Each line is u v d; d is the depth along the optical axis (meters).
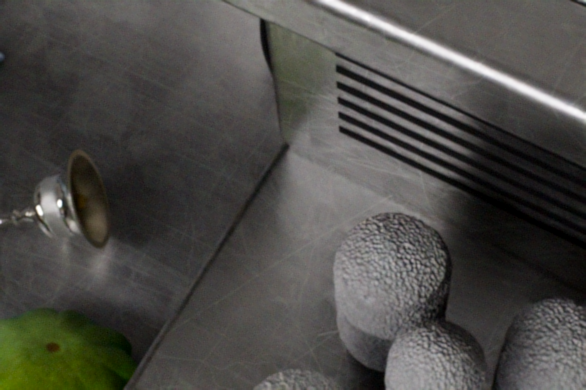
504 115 0.510
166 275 1.006
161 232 1.022
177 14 1.110
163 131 1.061
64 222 0.980
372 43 0.517
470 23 0.502
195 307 0.742
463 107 0.522
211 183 1.038
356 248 0.615
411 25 0.503
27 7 1.122
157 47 1.096
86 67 1.092
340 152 0.747
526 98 0.492
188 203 1.032
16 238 1.027
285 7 0.529
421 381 0.549
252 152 1.048
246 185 1.036
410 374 0.552
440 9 0.505
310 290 0.742
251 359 0.726
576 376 0.581
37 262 1.017
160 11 1.112
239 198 1.031
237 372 0.724
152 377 0.725
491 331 0.726
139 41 1.100
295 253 0.753
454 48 0.498
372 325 0.624
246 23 1.102
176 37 1.100
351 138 0.723
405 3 0.507
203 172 1.043
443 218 0.749
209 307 0.741
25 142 1.064
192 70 1.085
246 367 0.725
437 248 0.615
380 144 0.711
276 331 0.733
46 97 1.081
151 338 0.985
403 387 0.557
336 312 0.736
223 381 0.722
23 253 1.021
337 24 0.519
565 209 0.659
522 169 0.647
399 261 0.606
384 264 0.606
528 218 0.689
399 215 0.624
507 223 0.710
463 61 0.497
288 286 0.744
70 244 1.022
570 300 0.601
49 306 1.000
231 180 1.039
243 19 1.104
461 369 0.550
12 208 1.038
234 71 1.082
